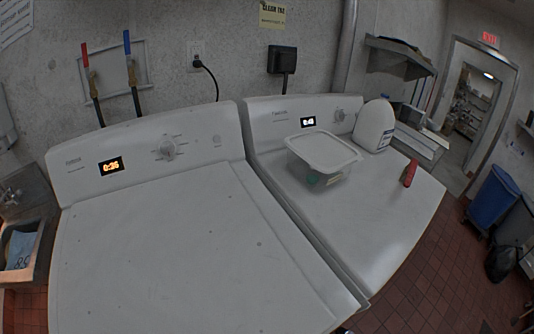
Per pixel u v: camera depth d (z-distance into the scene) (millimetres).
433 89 1781
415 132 1023
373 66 911
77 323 136
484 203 1097
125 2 300
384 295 961
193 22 454
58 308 134
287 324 230
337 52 787
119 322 178
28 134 285
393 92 1268
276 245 355
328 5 604
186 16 430
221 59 579
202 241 348
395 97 1331
